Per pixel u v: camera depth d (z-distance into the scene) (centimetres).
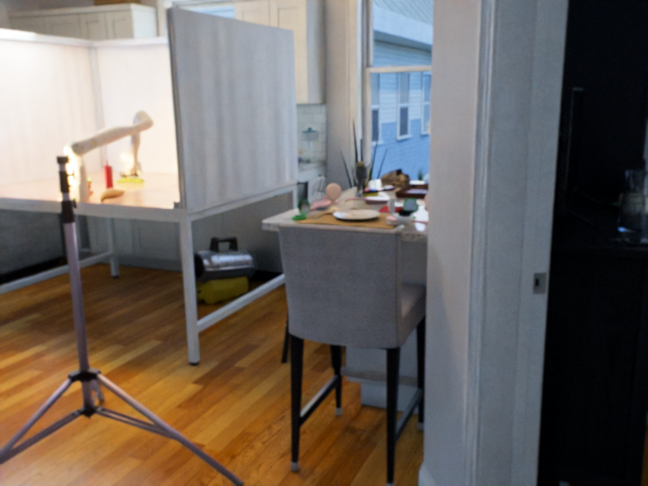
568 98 208.8
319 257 223.8
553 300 209.7
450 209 188.8
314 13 482.7
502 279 165.9
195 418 293.0
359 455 260.9
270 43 395.2
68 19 556.5
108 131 360.7
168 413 298.2
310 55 481.8
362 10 493.3
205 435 278.2
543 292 169.0
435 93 196.3
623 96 284.7
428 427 221.4
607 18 280.9
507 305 168.0
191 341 346.8
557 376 214.5
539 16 151.5
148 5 560.2
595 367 209.0
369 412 295.9
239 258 465.8
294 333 237.7
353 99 502.3
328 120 516.1
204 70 333.4
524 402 174.1
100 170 506.6
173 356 363.6
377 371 297.1
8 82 425.7
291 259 228.2
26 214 518.7
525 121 157.7
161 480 246.4
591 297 204.8
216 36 341.3
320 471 250.3
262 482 243.8
